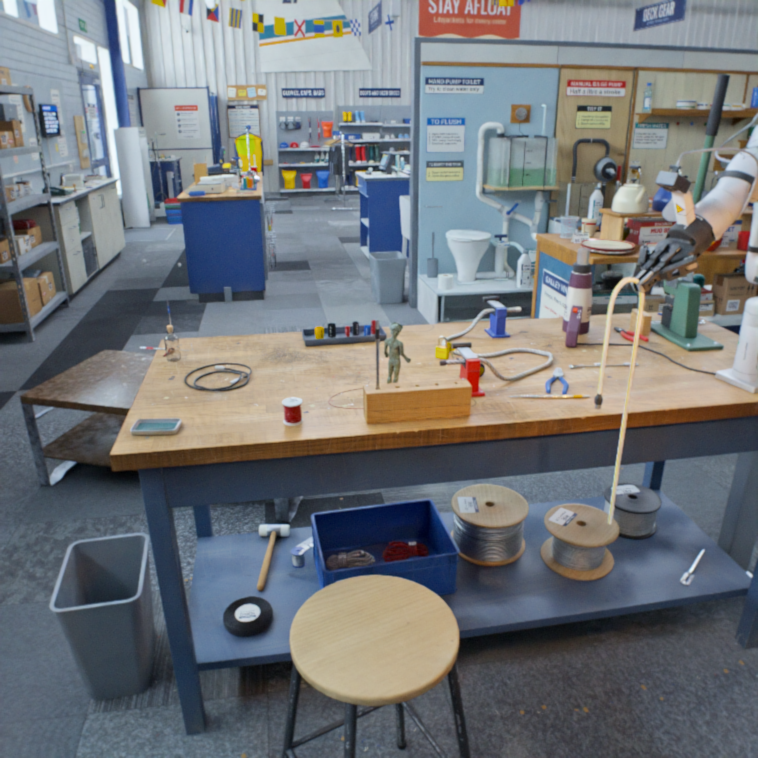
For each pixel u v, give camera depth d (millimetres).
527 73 4922
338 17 12719
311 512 2665
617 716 1729
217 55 12673
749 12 14077
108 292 6093
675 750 1626
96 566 1919
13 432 3348
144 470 1380
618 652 1944
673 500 2726
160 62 12523
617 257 3054
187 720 1661
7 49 5612
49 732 1680
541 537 2166
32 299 4861
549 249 3512
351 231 9271
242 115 13126
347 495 2785
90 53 8645
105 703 1773
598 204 4915
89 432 2990
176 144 11940
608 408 1509
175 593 1509
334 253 7763
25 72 6065
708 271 5178
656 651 1944
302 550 2027
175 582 1498
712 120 1755
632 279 1156
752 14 14077
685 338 1943
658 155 5337
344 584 1329
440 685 1838
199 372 1736
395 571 1831
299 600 1887
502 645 1979
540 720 1723
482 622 1799
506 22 13253
